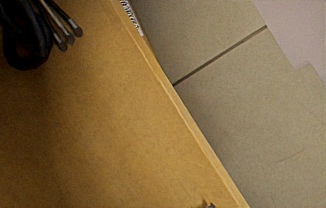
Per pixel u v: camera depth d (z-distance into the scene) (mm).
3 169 705
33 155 691
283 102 859
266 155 881
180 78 881
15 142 693
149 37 877
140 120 653
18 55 664
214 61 866
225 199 653
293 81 849
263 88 860
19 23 658
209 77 872
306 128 860
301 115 858
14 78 674
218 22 852
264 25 840
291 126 864
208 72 871
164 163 658
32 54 663
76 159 680
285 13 67
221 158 895
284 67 848
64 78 661
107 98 655
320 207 882
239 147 886
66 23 646
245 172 893
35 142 687
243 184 897
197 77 876
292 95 854
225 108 877
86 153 675
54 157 685
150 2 865
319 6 62
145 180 667
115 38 638
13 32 627
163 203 669
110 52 643
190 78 878
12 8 638
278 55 846
